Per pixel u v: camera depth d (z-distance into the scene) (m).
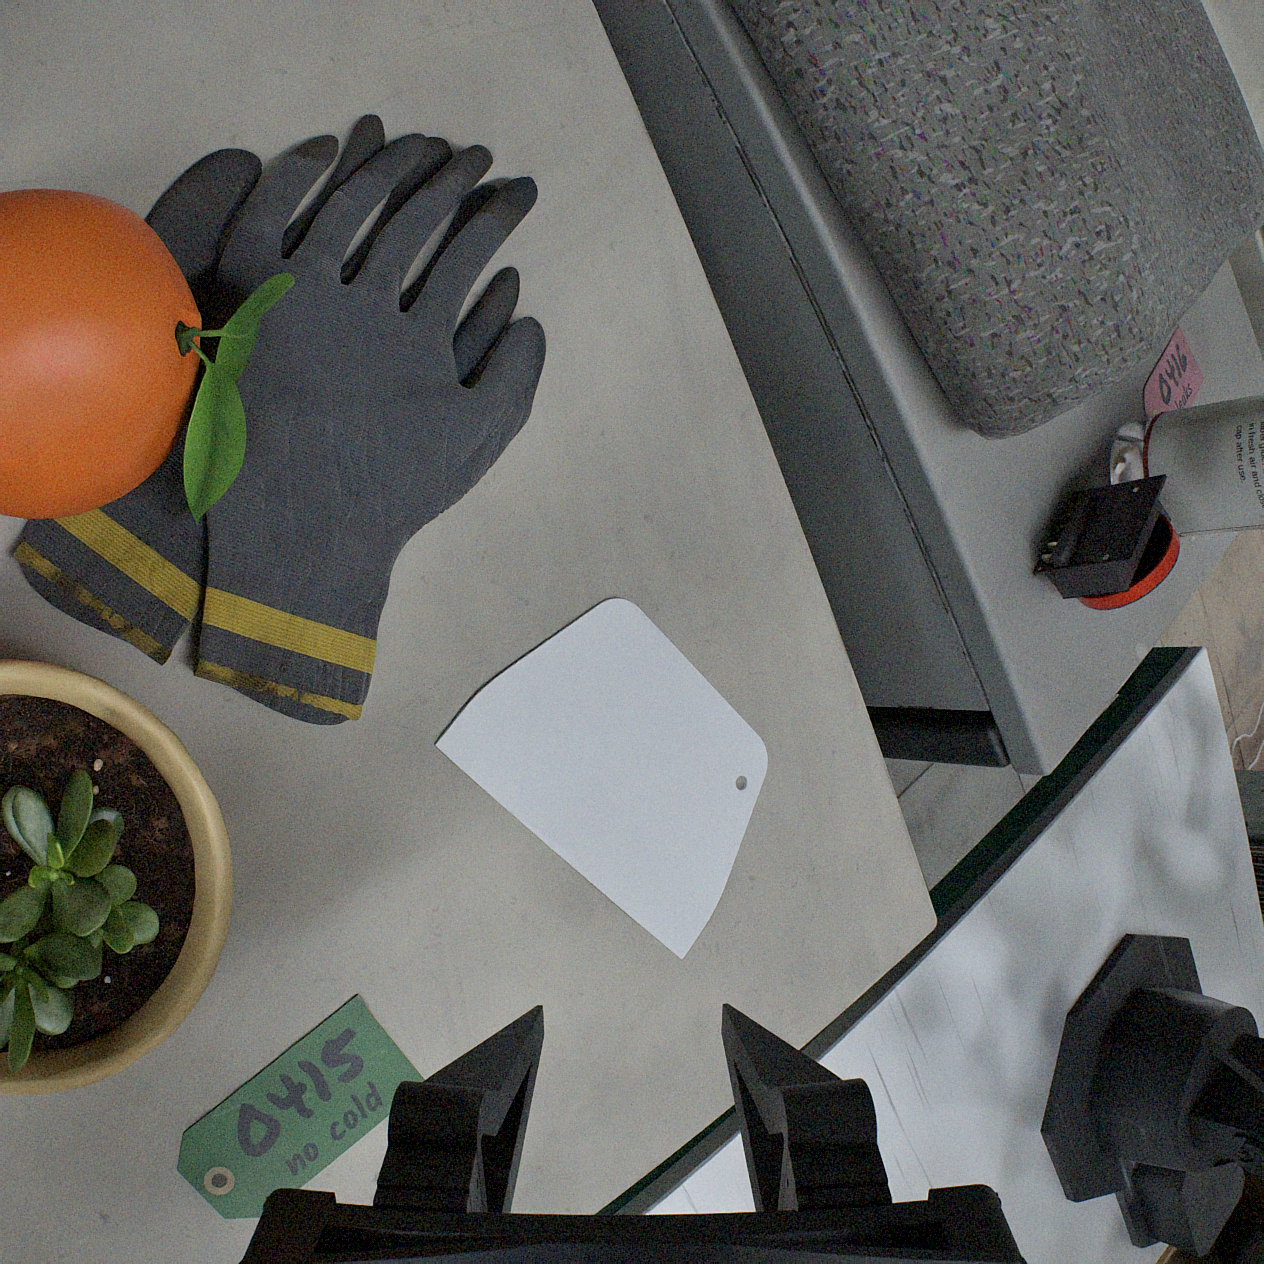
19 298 0.235
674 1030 0.447
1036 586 0.588
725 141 0.524
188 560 0.343
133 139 0.338
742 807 0.468
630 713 0.439
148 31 0.340
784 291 0.553
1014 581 0.577
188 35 0.348
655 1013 0.442
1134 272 0.476
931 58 0.446
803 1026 0.487
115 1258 0.315
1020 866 0.631
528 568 0.419
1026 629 0.581
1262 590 2.476
